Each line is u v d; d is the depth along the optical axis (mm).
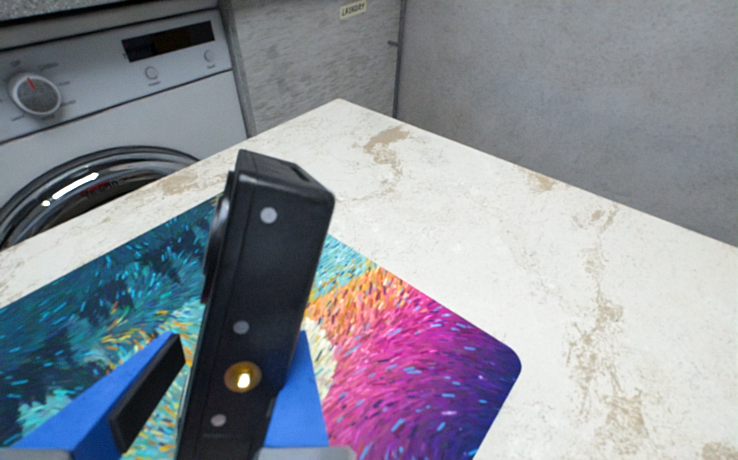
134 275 285
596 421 213
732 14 611
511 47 853
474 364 234
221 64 666
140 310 262
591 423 212
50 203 522
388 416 210
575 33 761
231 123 741
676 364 239
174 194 367
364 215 346
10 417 208
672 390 226
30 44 470
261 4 646
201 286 278
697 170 749
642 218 346
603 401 221
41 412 211
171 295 272
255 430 88
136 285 278
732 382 231
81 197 545
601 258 308
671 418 214
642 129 773
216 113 706
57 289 275
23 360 234
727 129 688
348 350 240
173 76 611
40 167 529
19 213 511
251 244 75
